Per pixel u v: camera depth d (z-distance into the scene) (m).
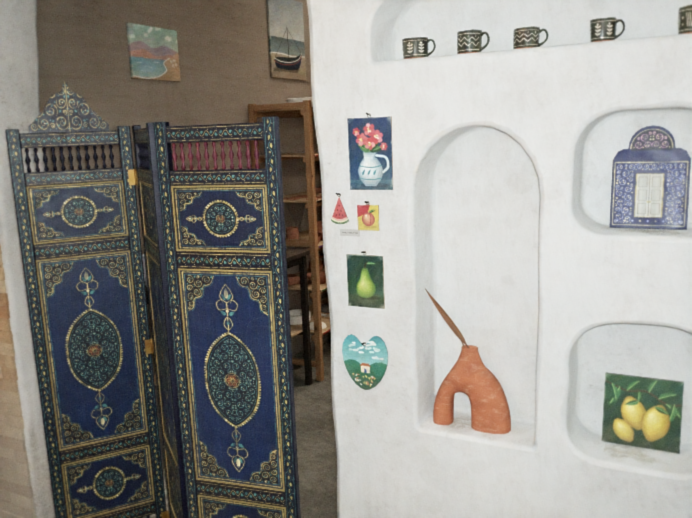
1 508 3.257
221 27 4.492
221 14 4.485
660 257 1.727
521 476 2.011
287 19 5.168
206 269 2.082
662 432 1.928
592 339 2.010
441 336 2.232
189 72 4.232
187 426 2.213
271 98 5.064
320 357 4.909
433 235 2.176
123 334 2.535
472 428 2.120
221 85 4.523
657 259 1.731
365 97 2.017
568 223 1.815
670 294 1.732
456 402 2.251
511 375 2.146
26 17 2.857
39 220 2.349
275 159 1.940
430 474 2.153
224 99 4.560
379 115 2.007
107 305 2.493
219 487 2.222
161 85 4.016
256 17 4.840
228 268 2.057
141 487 2.656
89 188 2.405
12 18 2.802
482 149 2.056
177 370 2.183
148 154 2.167
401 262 2.062
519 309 2.095
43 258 2.368
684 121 1.795
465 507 2.117
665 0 1.764
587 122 1.751
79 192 2.392
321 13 2.032
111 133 2.405
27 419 3.069
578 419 2.061
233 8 4.597
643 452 1.939
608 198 1.917
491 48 1.989
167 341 2.190
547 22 1.906
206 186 2.027
